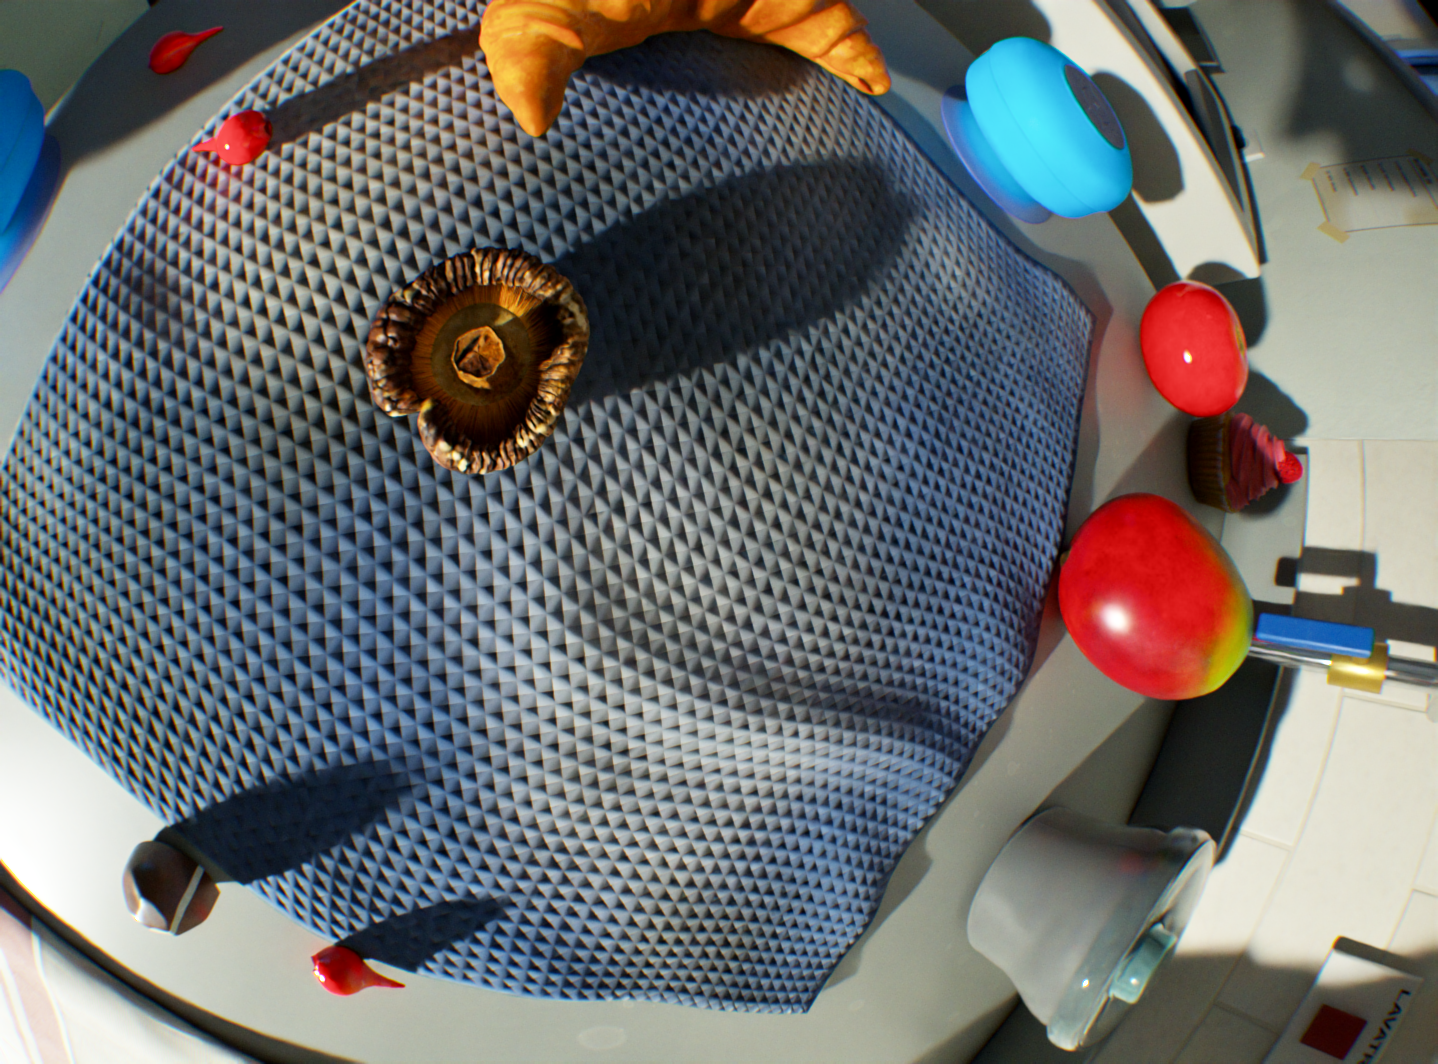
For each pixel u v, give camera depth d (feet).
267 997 0.335
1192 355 0.614
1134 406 0.752
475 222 0.377
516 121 0.373
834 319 0.503
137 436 0.283
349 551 0.366
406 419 0.375
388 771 0.384
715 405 0.465
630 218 0.423
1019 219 0.618
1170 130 0.664
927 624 0.572
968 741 0.603
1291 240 0.925
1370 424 0.649
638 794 0.464
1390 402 0.587
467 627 0.403
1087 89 0.431
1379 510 0.603
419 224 0.360
